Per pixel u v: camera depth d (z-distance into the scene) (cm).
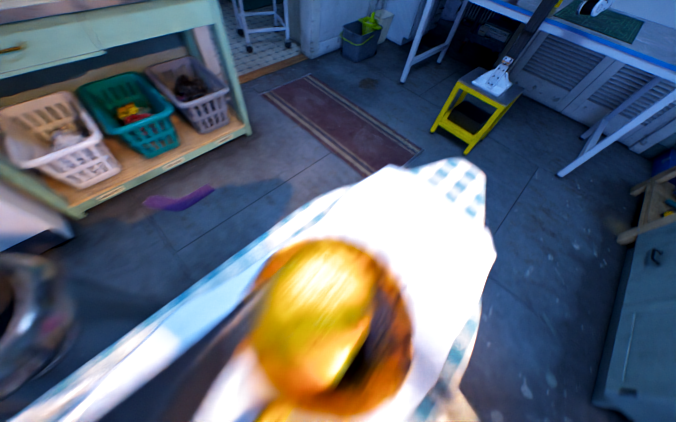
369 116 204.7
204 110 155.9
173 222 134.5
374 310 14.5
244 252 39.8
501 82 156.5
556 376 111.0
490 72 157.9
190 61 161.3
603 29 140.6
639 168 202.2
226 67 135.6
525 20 151.3
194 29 160.0
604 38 132.9
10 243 103.8
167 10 100.6
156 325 32.9
